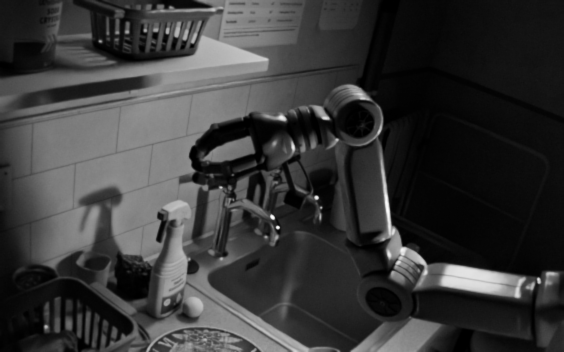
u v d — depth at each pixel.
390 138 2.034
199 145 0.789
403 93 2.262
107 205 1.243
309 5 1.548
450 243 1.811
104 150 1.175
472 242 2.435
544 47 2.084
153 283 1.200
